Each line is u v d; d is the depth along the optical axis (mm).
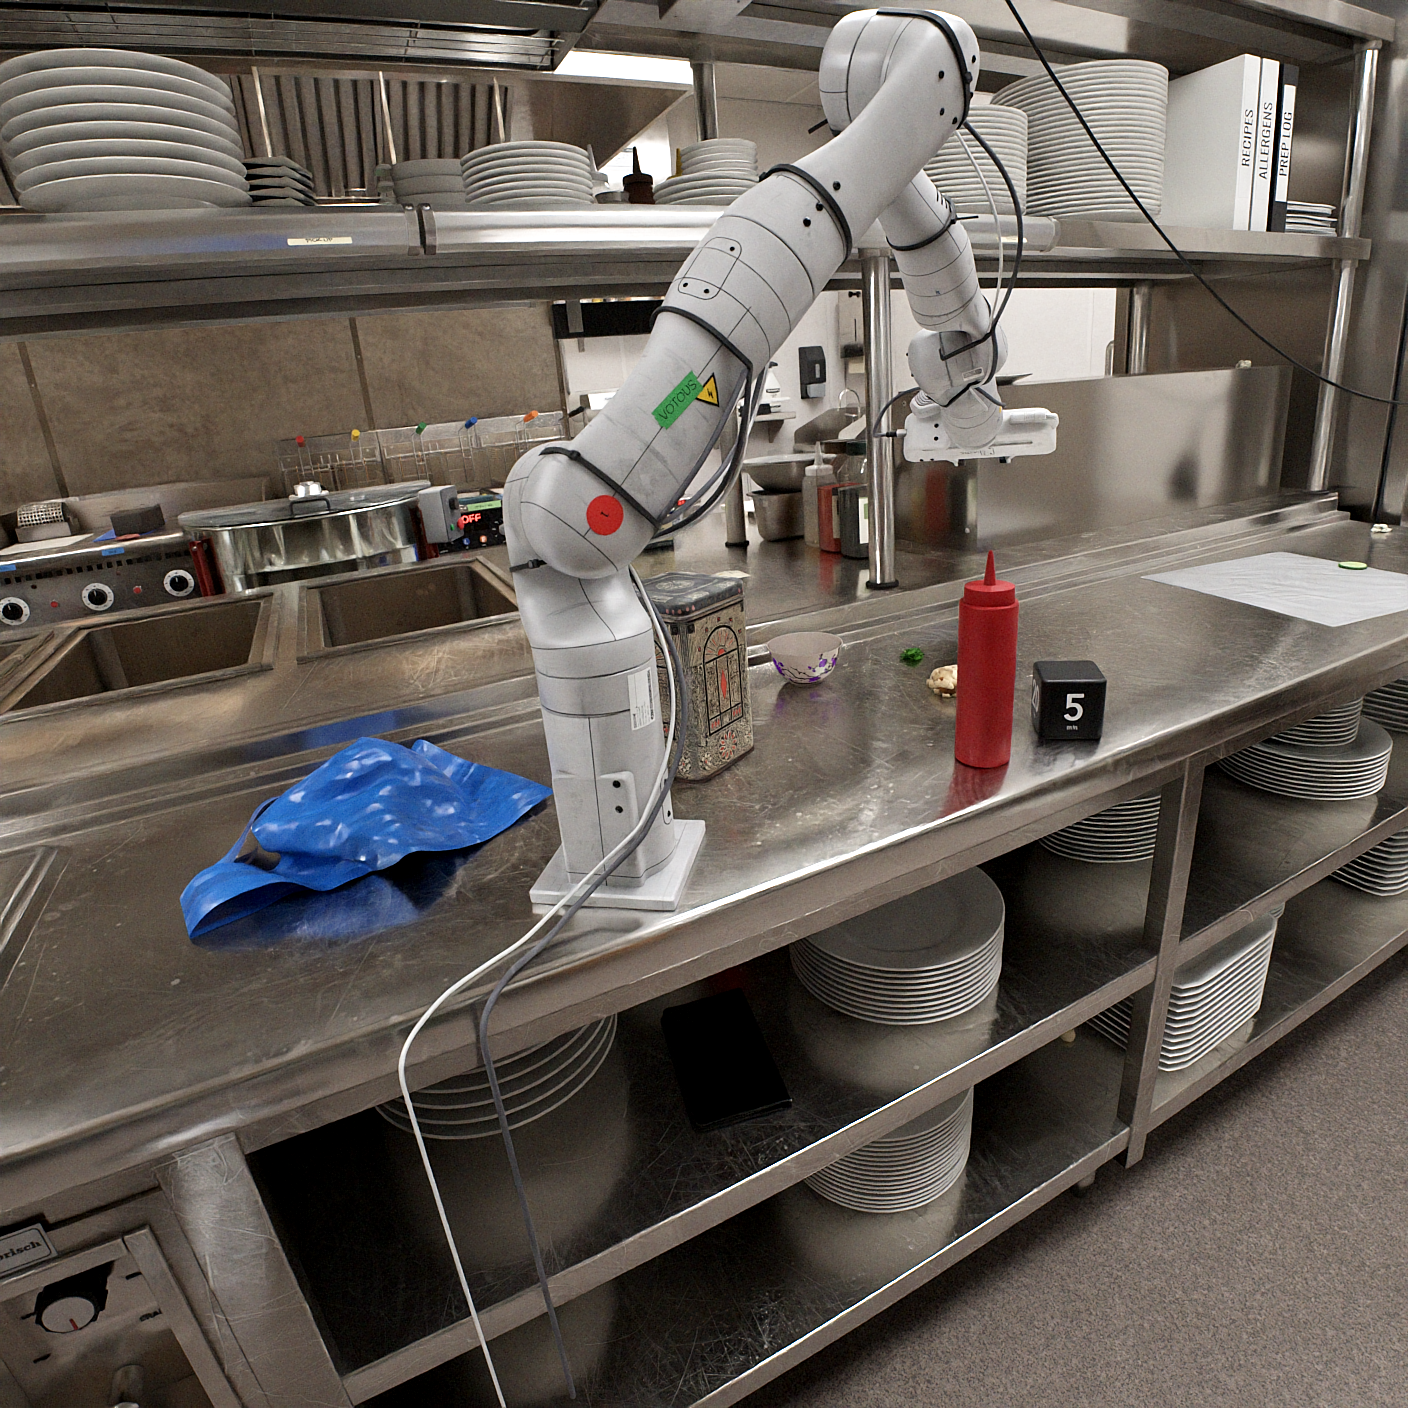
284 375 3322
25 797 798
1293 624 1111
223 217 753
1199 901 1086
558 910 625
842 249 581
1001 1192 1020
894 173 581
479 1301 663
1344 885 1534
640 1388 838
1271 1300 1051
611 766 599
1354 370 1727
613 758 598
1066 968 990
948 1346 1047
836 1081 860
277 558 1951
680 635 759
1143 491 1618
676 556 1653
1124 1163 1111
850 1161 977
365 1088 555
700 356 541
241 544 1938
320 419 3427
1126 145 1291
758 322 552
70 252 709
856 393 4296
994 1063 889
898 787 768
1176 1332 1030
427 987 550
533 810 783
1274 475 1814
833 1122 811
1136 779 872
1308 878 1137
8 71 722
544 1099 809
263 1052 500
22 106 732
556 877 648
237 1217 529
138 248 732
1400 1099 1322
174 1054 501
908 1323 1080
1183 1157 1274
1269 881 1110
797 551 1603
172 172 789
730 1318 901
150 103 763
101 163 745
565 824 620
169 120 776
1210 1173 1242
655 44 1418
